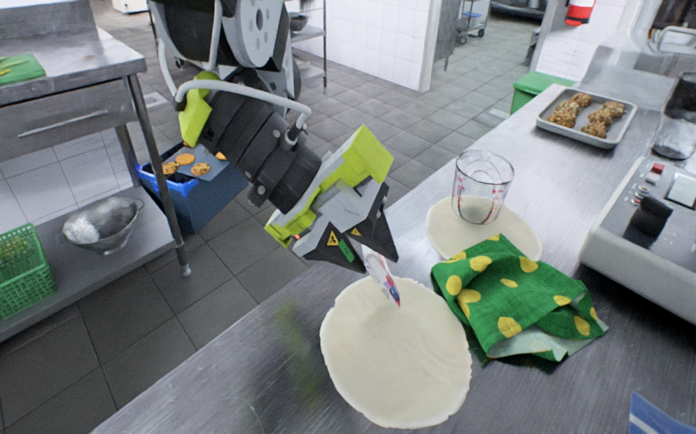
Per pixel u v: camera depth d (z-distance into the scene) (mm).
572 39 2462
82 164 1686
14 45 1273
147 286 1623
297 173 291
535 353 345
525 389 325
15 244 1411
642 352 354
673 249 376
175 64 4122
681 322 381
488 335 346
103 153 1733
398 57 3569
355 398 317
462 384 327
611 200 446
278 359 346
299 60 3527
